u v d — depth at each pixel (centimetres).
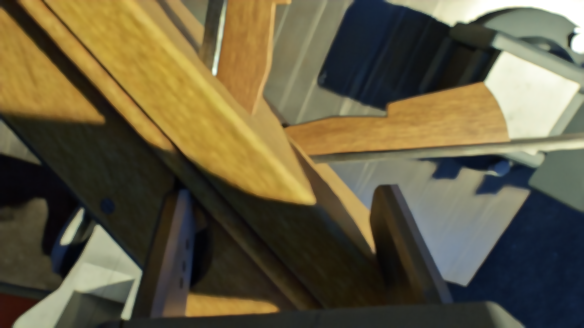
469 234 55.2
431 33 44.2
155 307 11.2
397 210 14.7
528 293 177.2
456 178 51.6
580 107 36.6
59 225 145.3
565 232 165.7
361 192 51.3
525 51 34.2
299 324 9.7
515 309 180.4
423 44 44.6
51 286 155.3
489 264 169.0
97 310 67.1
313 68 44.6
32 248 148.1
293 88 45.3
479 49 34.9
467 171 51.3
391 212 14.6
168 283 11.9
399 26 43.6
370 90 46.1
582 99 36.4
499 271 170.9
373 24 43.3
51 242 147.8
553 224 163.6
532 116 35.5
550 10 42.9
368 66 45.0
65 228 74.0
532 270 172.2
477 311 10.1
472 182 52.0
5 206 140.7
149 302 11.3
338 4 42.2
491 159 48.8
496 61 33.4
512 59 33.4
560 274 174.4
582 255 171.3
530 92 34.6
